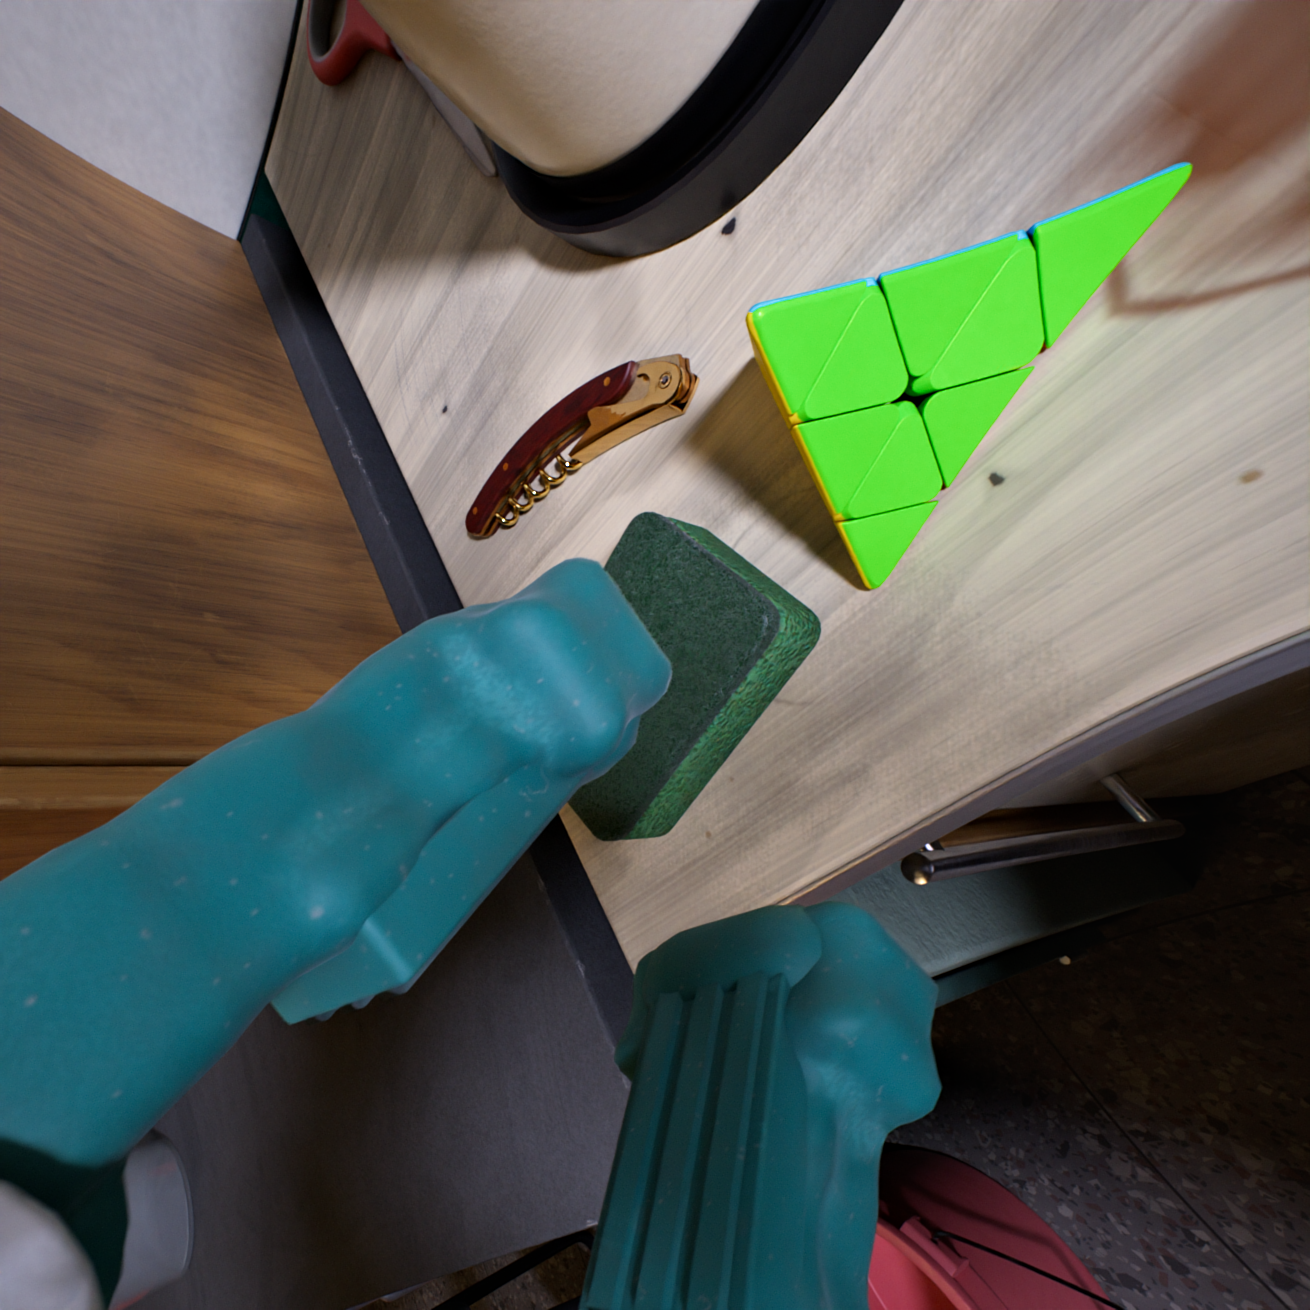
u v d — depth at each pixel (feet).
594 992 1.071
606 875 1.044
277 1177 1.735
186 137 1.681
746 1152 0.217
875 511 0.731
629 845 1.016
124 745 0.970
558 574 0.230
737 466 0.902
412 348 1.361
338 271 1.537
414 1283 1.367
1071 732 0.677
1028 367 0.694
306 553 1.362
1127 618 0.653
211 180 1.745
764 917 0.268
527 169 1.005
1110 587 0.660
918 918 1.718
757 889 0.884
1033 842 1.246
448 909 0.178
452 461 1.282
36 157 1.565
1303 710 1.713
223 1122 1.945
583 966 1.086
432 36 0.812
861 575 0.772
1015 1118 3.219
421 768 0.195
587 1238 4.603
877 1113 0.244
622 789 0.889
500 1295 5.454
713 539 0.889
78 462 1.191
